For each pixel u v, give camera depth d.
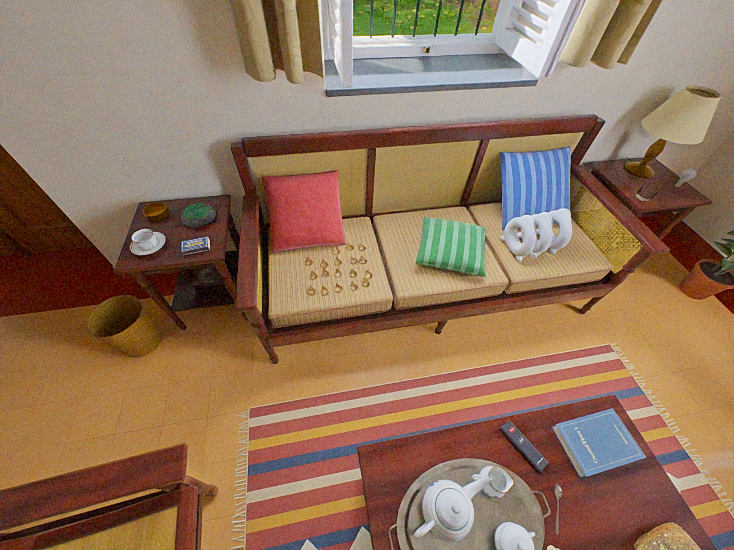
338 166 1.607
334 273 1.561
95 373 1.640
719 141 2.050
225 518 1.295
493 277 1.579
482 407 1.586
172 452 0.943
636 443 1.078
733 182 2.045
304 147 1.474
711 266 1.984
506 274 1.626
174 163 1.505
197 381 1.630
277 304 1.446
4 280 1.977
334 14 1.337
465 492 0.919
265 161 1.513
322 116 1.462
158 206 1.569
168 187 1.595
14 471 1.372
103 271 2.042
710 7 1.405
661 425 1.559
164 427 1.494
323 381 1.649
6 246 2.029
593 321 1.919
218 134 1.439
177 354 1.715
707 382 1.706
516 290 1.642
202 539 1.253
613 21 1.292
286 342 1.502
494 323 1.891
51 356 1.689
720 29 1.489
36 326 1.792
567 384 1.671
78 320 1.823
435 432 1.112
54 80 1.180
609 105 1.695
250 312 1.261
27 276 2.001
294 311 1.429
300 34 1.154
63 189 1.505
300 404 1.570
